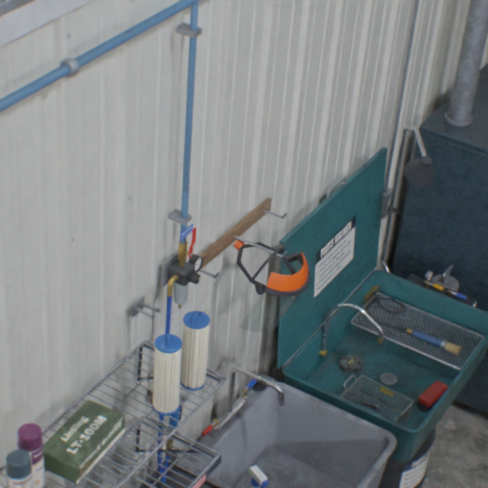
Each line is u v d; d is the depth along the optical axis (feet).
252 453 15.087
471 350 16.707
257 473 12.541
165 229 11.785
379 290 17.191
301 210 14.802
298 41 12.901
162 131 11.015
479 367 18.451
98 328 11.327
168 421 13.590
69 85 9.440
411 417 15.479
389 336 16.835
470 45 16.307
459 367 15.842
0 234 9.252
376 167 15.876
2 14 8.276
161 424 12.578
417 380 16.094
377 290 17.165
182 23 10.480
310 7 12.702
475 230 17.274
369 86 15.294
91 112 9.858
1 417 10.376
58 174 9.743
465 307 16.524
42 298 10.249
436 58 17.221
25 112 9.062
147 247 11.594
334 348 16.489
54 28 8.976
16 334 10.099
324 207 14.733
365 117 15.582
